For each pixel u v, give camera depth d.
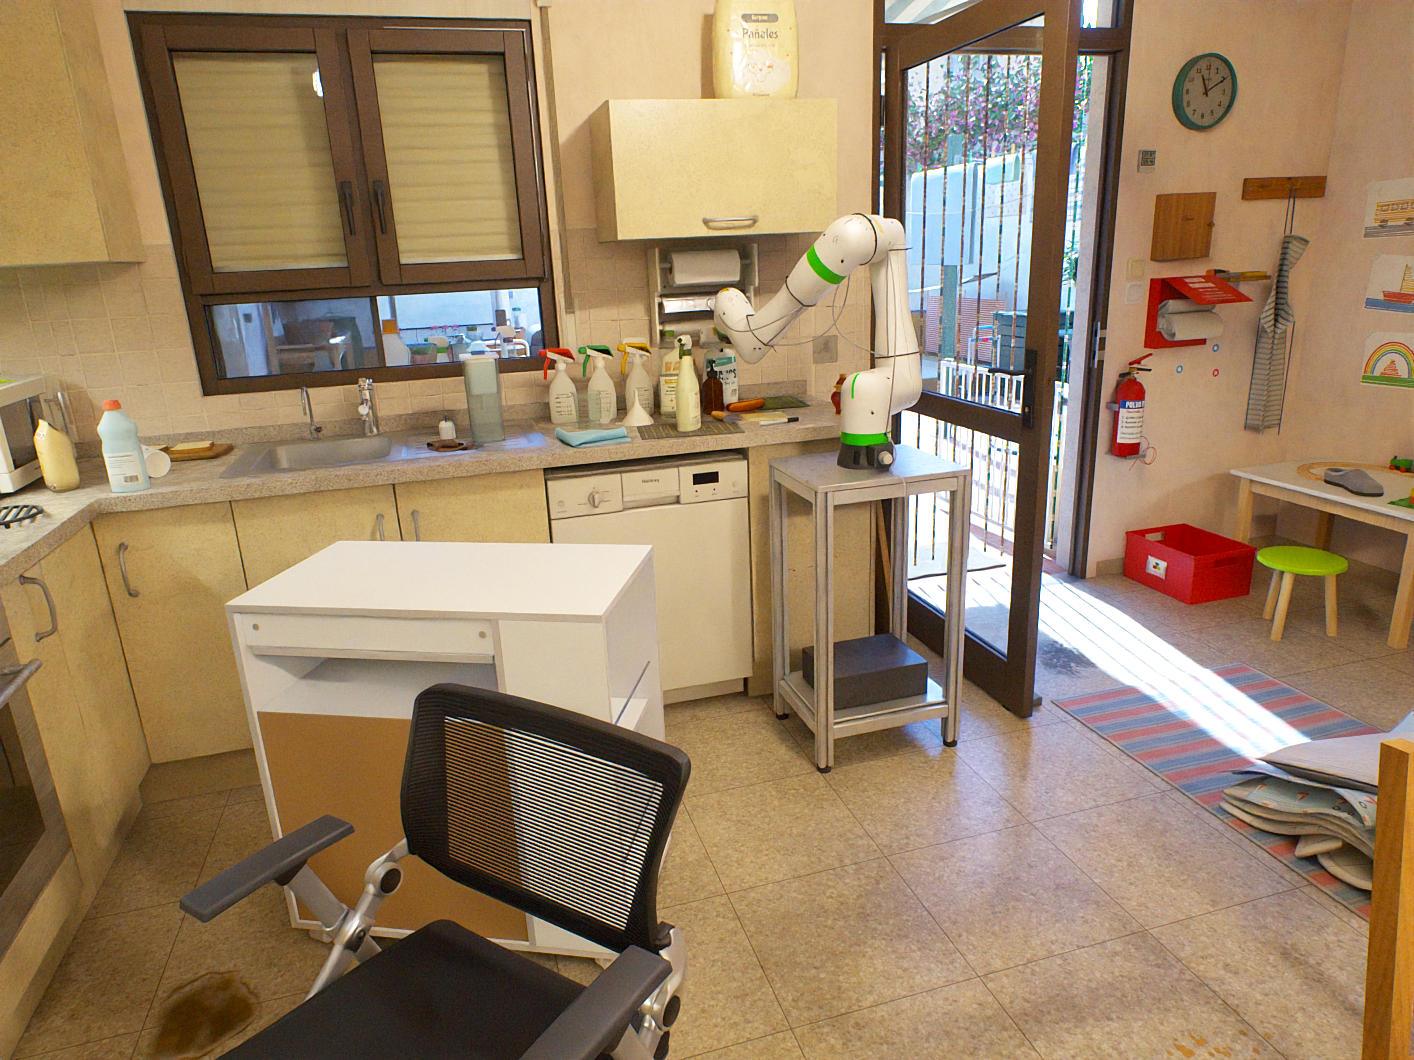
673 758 1.116
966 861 2.153
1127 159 3.417
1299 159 3.628
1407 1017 1.025
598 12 2.791
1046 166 2.345
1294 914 1.939
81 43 2.320
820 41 2.997
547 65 2.771
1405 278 3.437
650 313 3.076
